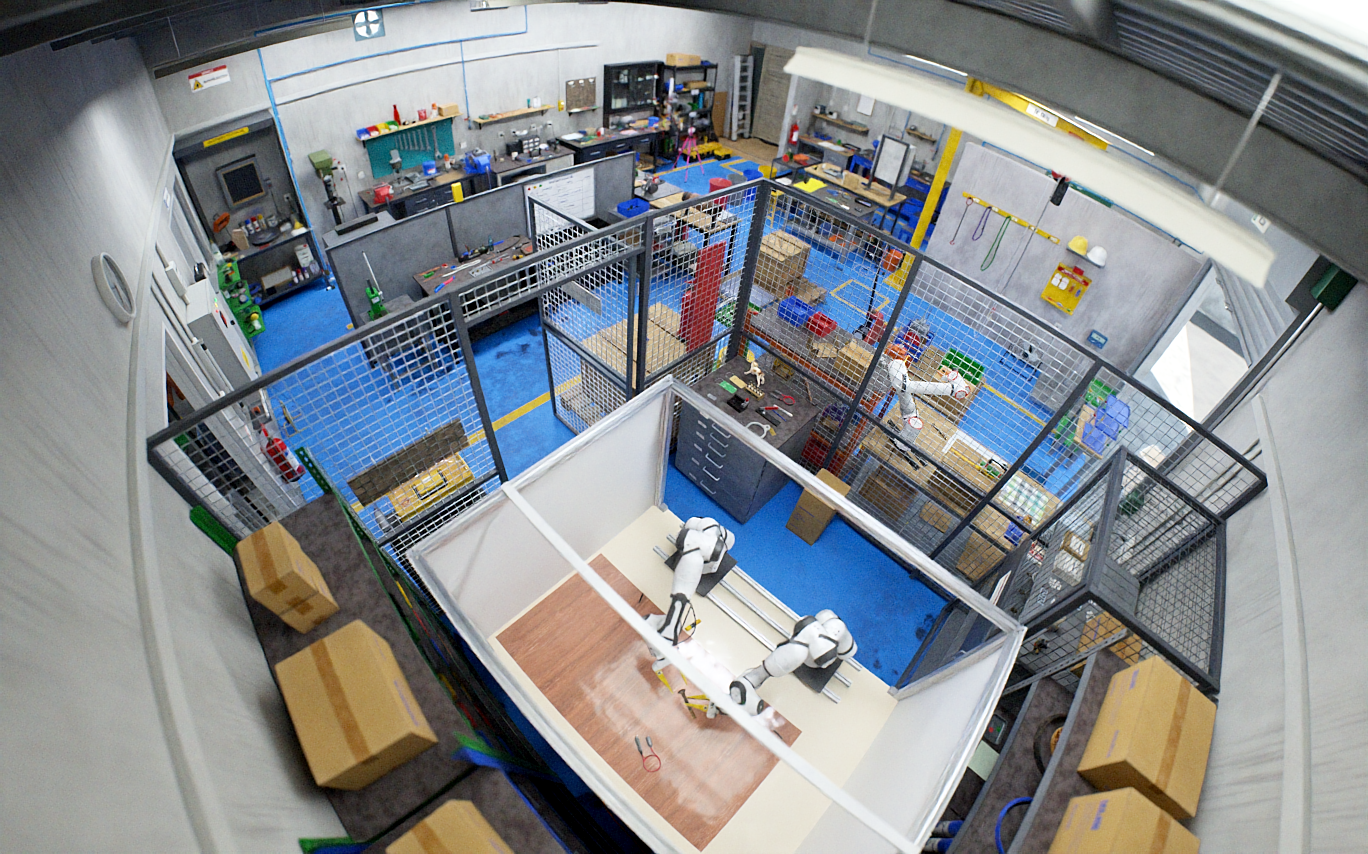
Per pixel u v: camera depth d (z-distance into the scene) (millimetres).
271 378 1422
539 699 2091
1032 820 992
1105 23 802
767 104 9765
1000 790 1311
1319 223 612
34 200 871
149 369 1487
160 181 2626
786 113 8573
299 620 1311
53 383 780
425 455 2191
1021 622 1911
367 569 1565
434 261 4523
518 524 1944
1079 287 4753
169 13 1425
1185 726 949
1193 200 727
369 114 5326
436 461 2265
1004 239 5209
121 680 586
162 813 477
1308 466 1211
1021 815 1235
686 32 8030
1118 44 1296
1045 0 1231
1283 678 850
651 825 1024
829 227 7030
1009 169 4774
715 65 8613
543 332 3713
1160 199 728
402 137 5805
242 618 1294
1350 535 865
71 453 765
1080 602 1436
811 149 9561
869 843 1221
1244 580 1285
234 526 1694
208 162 4165
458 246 4630
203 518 1369
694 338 3390
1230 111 672
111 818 380
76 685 471
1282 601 1001
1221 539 1534
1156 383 5692
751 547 3651
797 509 3575
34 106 935
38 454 638
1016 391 5218
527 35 6167
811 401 3843
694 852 1654
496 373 4746
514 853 1015
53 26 728
